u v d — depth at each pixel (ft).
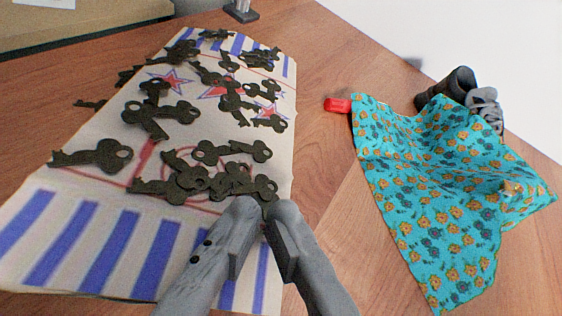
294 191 0.994
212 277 0.329
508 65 1.822
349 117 1.413
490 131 1.284
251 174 0.614
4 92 0.834
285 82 0.920
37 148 0.767
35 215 0.376
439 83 1.633
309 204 0.982
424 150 1.434
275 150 0.694
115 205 0.439
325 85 1.522
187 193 0.499
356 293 0.838
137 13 1.695
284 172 0.664
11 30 1.250
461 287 0.928
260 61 0.907
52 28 1.358
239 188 0.558
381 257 0.952
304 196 0.996
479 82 1.982
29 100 0.846
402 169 1.203
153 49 1.197
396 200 1.083
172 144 0.570
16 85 0.862
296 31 1.812
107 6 1.604
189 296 0.296
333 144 1.234
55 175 0.417
